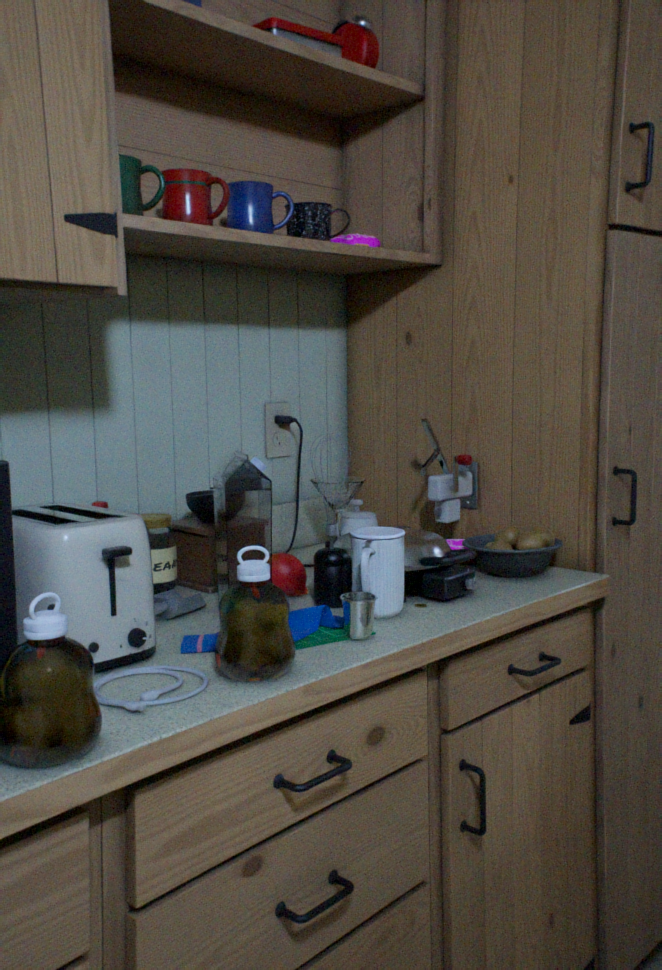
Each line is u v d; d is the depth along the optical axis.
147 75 1.692
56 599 0.981
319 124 2.006
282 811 1.203
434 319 1.965
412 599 1.585
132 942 1.058
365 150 2.016
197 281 1.815
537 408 1.825
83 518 1.268
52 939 0.976
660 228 1.841
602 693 1.830
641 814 1.972
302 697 1.175
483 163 1.854
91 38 1.236
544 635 1.651
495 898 1.586
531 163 1.787
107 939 1.049
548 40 1.747
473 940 1.544
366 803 1.325
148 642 1.274
